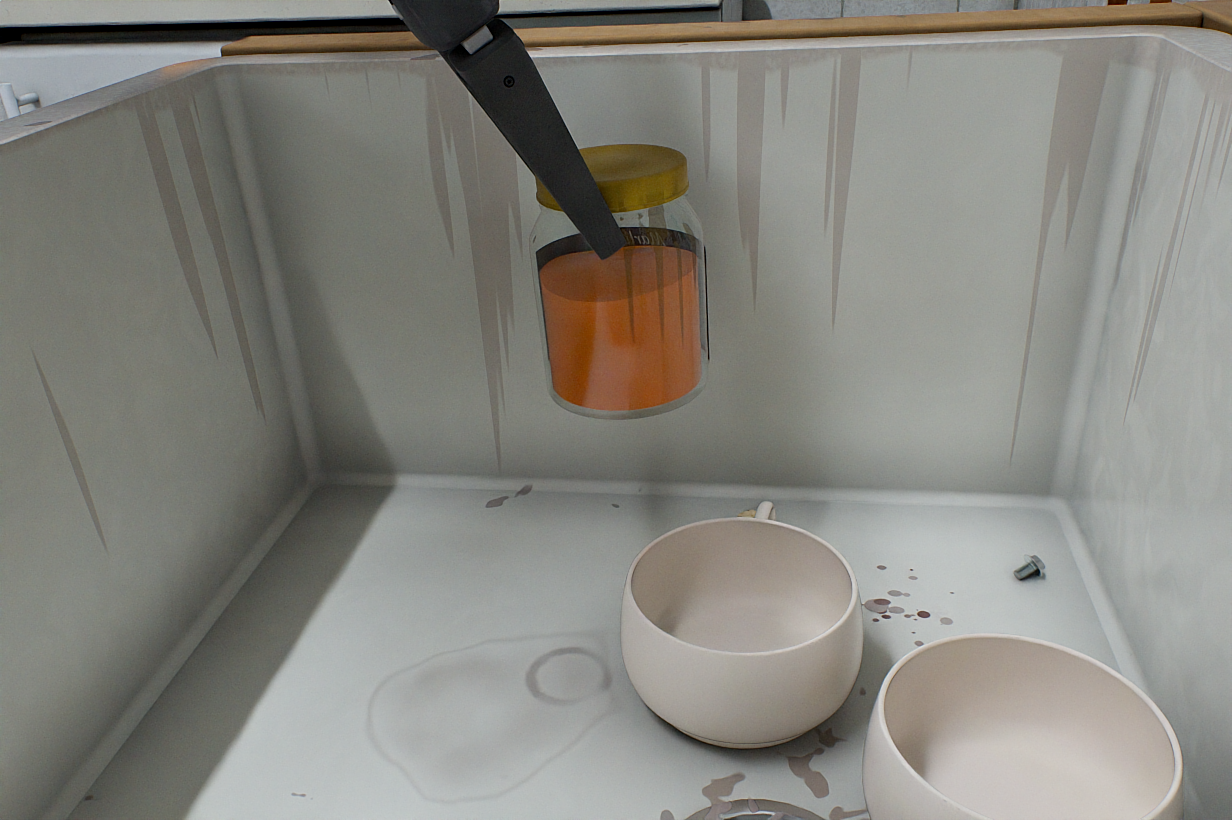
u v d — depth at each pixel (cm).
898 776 35.6
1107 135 49.9
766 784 42.3
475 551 57.7
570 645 50.4
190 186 52.0
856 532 57.5
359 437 63.9
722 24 55.1
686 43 52.8
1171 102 45.5
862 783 38.9
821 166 52.4
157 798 43.4
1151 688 45.1
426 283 58.5
